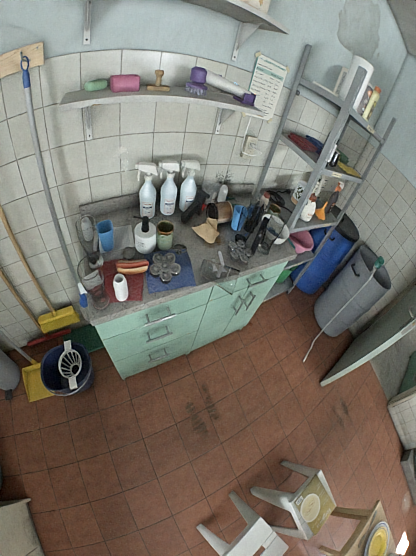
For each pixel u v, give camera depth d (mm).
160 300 734
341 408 1523
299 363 1699
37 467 828
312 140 996
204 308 1027
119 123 649
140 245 773
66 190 720
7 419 897
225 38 544
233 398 1435
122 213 912
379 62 720
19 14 179
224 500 1033
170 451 1154
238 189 1195
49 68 368
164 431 1216
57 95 449
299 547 848
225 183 1139
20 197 604
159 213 963
